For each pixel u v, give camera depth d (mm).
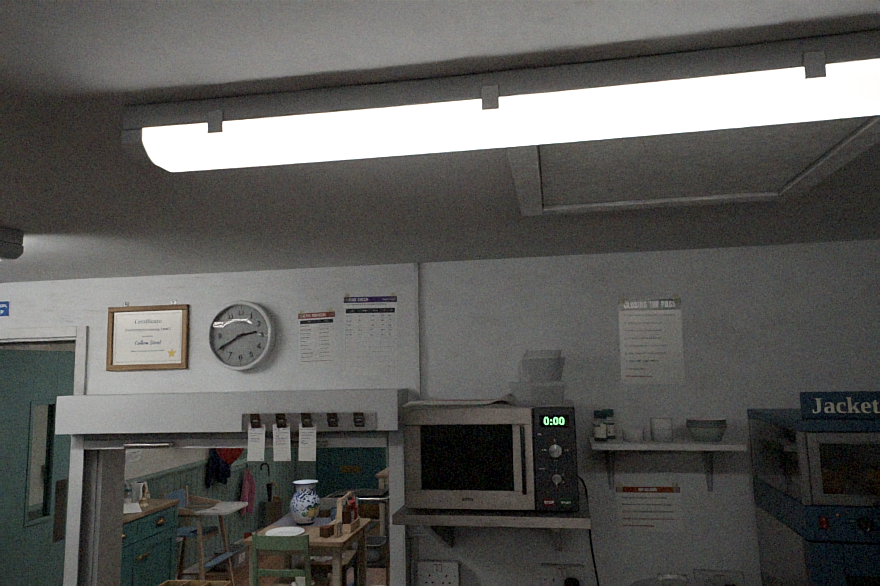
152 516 4907
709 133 1171
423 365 2496
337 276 2591
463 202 1637
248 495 7151
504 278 2476
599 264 2421
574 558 2334
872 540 1701
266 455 7829
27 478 3494
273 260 2422
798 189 1531
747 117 889
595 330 2400
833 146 1263
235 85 951
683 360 2337
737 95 861
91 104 1012
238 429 2416
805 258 2304
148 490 5600
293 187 1474
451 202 1634
